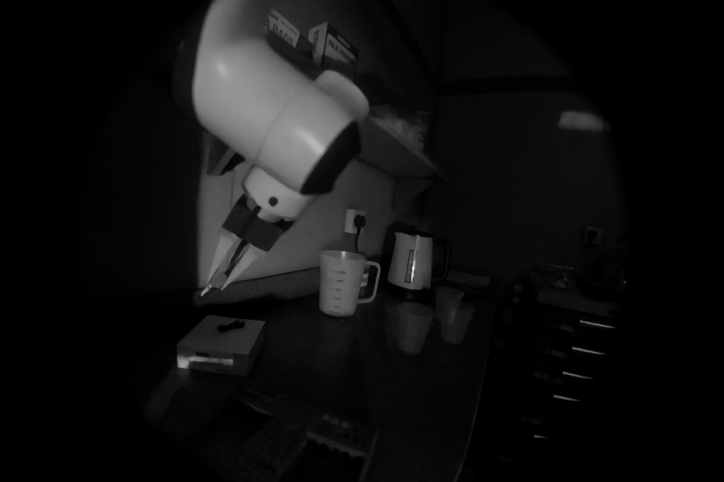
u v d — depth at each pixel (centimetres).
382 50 87.5
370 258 102.6
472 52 135.1
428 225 153.3
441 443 26.8
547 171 117.7
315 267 74.7
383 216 110.2
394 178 113.5
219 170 43.4
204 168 43.7
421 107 128.6
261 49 18.6
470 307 78.9
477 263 138.2
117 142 31.3
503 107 127.8
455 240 144.7
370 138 60.5
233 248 51.6
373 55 83.1
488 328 63.1
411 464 23.7
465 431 28.7
